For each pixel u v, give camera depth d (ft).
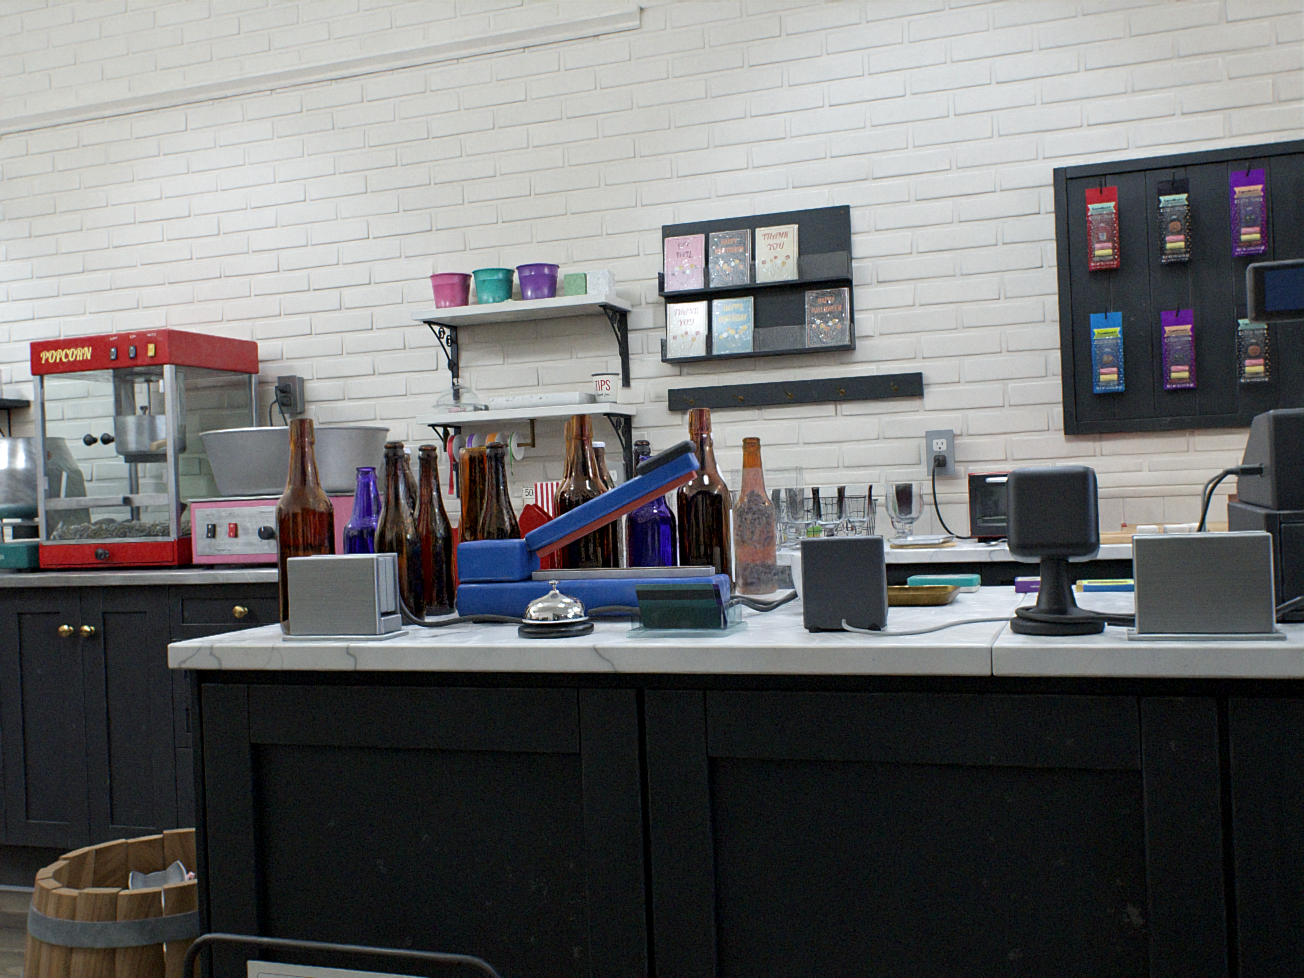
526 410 11.436
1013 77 10.673
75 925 5.724
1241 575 3.777
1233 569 3.784
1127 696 3.895
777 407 11.369
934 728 4.084
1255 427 4.578
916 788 4.151
